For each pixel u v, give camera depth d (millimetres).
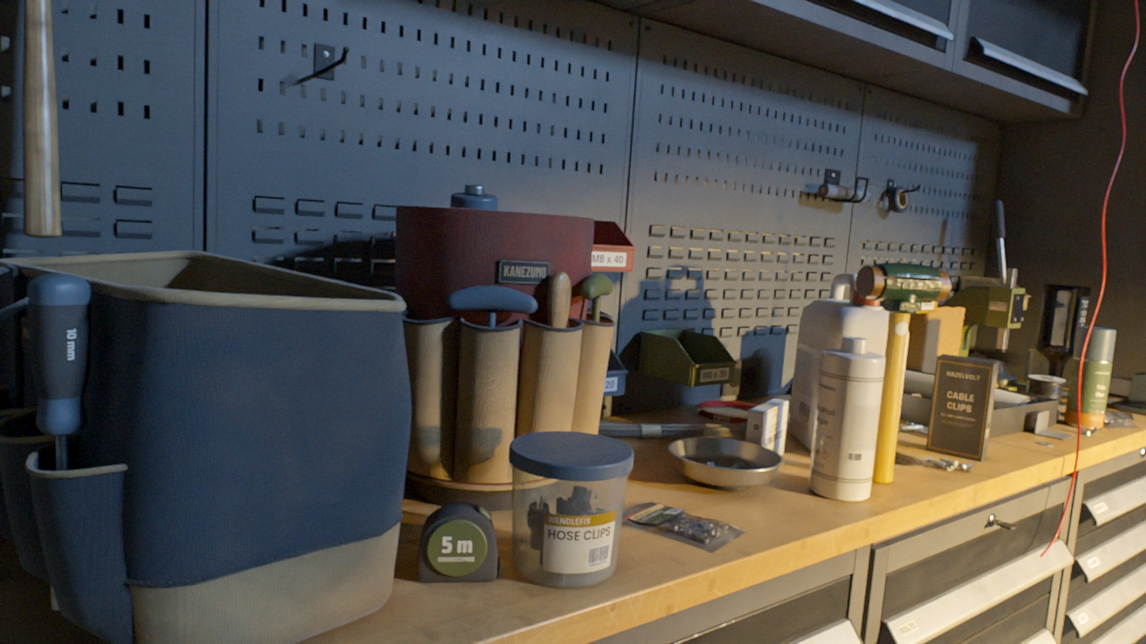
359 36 1021
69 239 856
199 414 504
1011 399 1532
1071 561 1355
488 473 856
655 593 731
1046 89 1830
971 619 1203
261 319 529
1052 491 1332
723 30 1372
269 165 974
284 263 1002
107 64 856
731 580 799
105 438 520
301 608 581
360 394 595
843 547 922
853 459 999
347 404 587
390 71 1053
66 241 855
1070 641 1501
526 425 860
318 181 1014
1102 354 1510
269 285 795
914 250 1921
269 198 1056
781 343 1655
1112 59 1917
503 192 1187
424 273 858
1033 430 1494
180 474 502
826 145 1659
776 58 1524
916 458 1239
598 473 696
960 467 1172
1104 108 1934
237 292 843
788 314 1785
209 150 930
